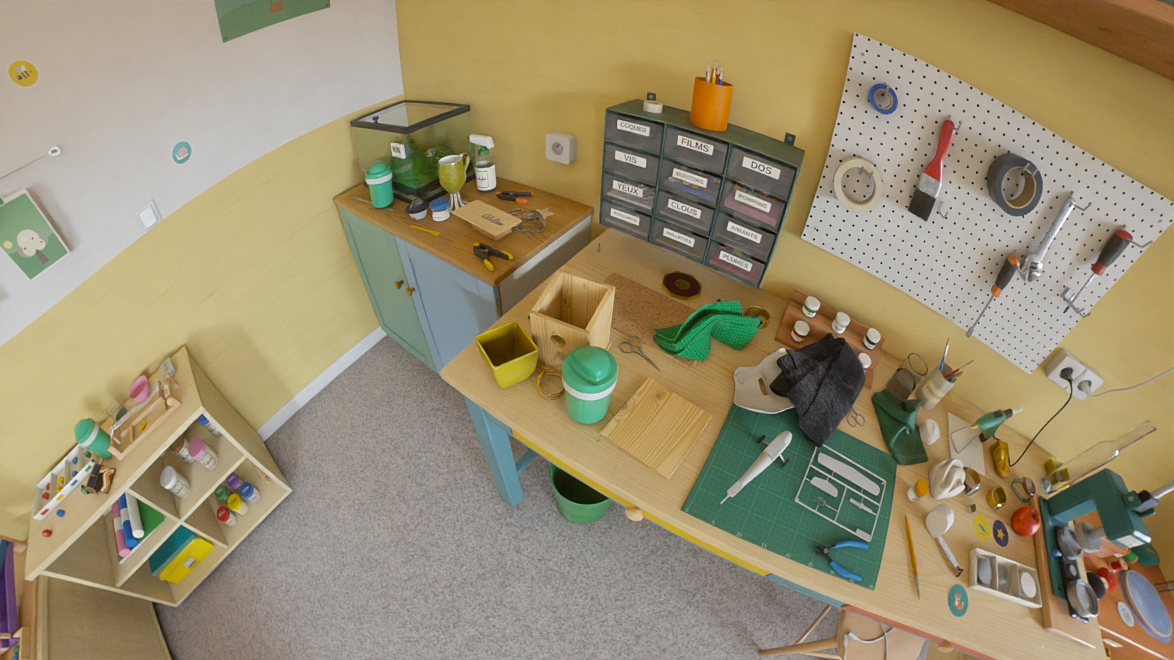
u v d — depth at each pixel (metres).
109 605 0.443
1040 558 0.307
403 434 1.447
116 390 0.654
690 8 0.637
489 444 0.935
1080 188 0.263
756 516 0.544
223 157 0.818
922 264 0.614
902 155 0.532
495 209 1.053
